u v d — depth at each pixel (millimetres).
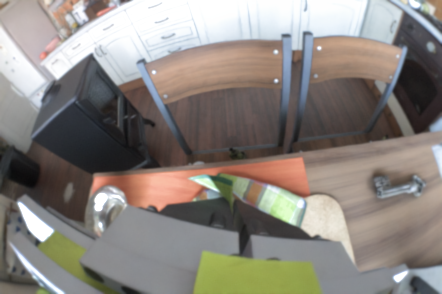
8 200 447
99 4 904
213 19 1068
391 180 210
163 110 503
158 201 278
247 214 90
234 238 56
